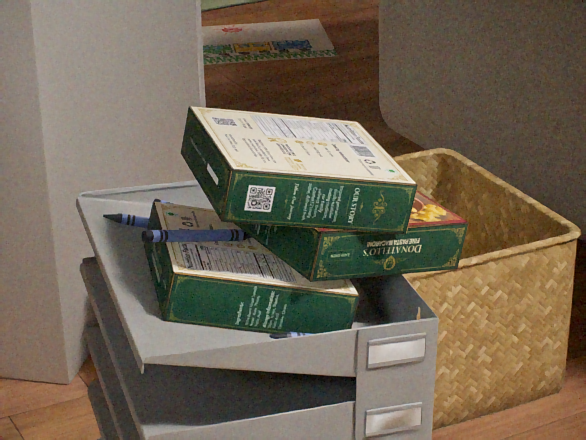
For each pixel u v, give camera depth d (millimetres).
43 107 1549
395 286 1017
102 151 1749
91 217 1107
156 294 997
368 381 944
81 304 1708
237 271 971
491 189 1713
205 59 2830
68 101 1623
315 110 2542
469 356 1551
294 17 3090
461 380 1560
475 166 1737
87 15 1664
